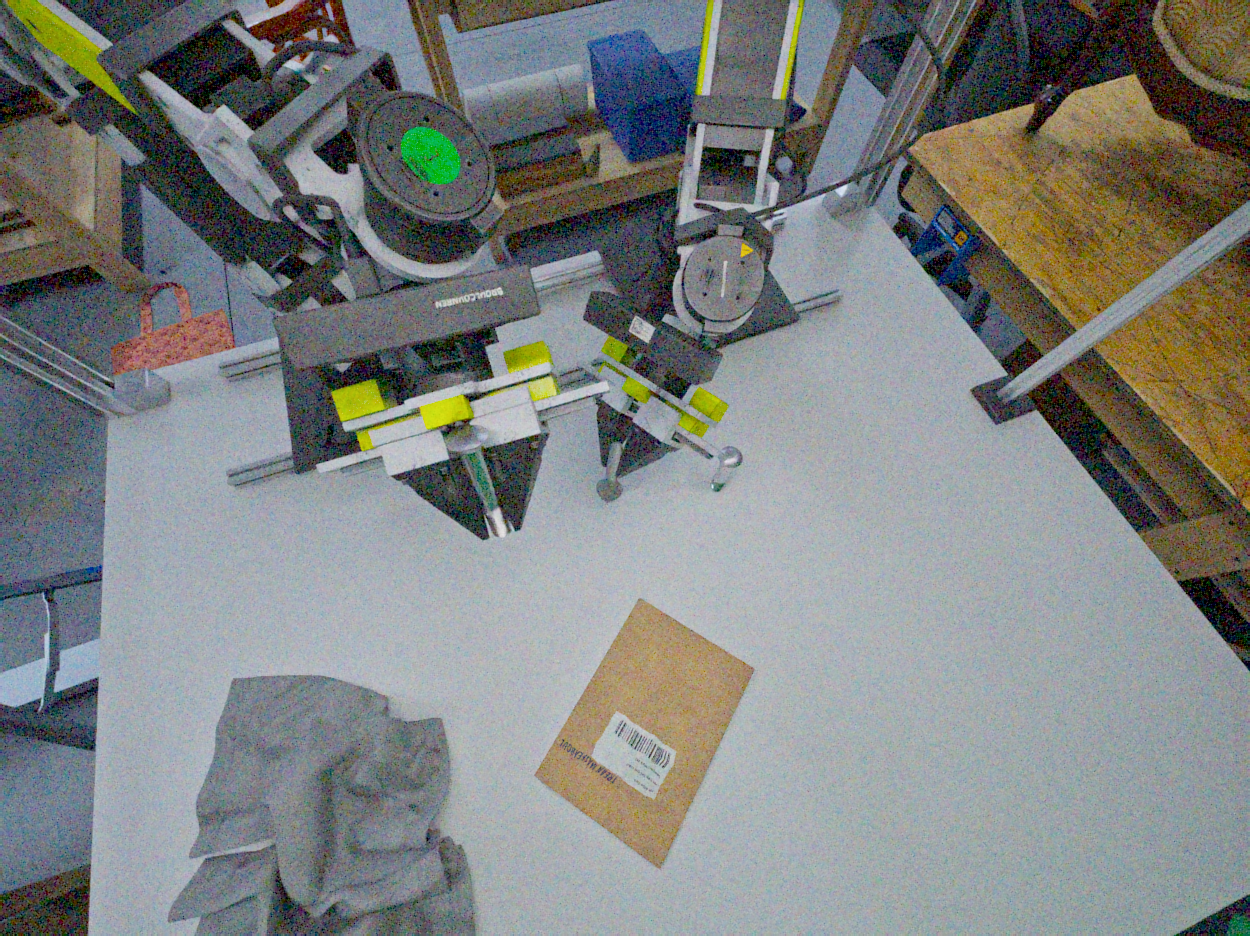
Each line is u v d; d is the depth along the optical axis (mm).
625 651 536
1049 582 570
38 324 1730
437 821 479
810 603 560
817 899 457
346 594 564
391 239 254
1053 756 502
